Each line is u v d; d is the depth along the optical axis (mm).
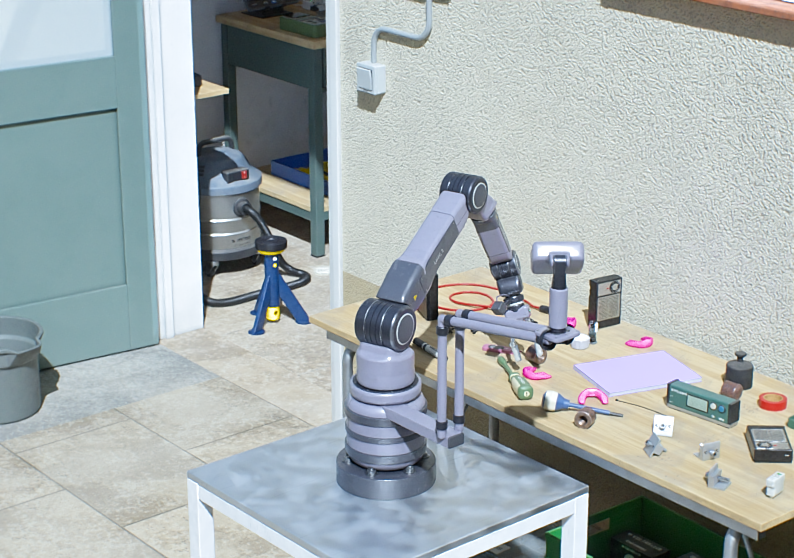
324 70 6868
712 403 3818
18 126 5745
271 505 3664
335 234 5284
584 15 4328
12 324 5783
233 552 4861
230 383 5929
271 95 7570
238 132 7513
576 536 3762
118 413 5707
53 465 5359
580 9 4334
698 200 4174
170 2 5954
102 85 5844
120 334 6142
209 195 6743
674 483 3570
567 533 3772
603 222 4432
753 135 4006
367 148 5099
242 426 5615
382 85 4964
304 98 7684
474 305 4466
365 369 3651
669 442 3747
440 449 3909
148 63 5962
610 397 3962
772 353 4102
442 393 3476
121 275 6095
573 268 3244
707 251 4187
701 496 3518
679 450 3711
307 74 6873
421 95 4864
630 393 3983
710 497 3514
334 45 5090
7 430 5589
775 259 4035
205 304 6588
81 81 5801
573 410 3898
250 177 6823
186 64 6058
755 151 4011
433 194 4917
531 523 3661
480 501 3680
